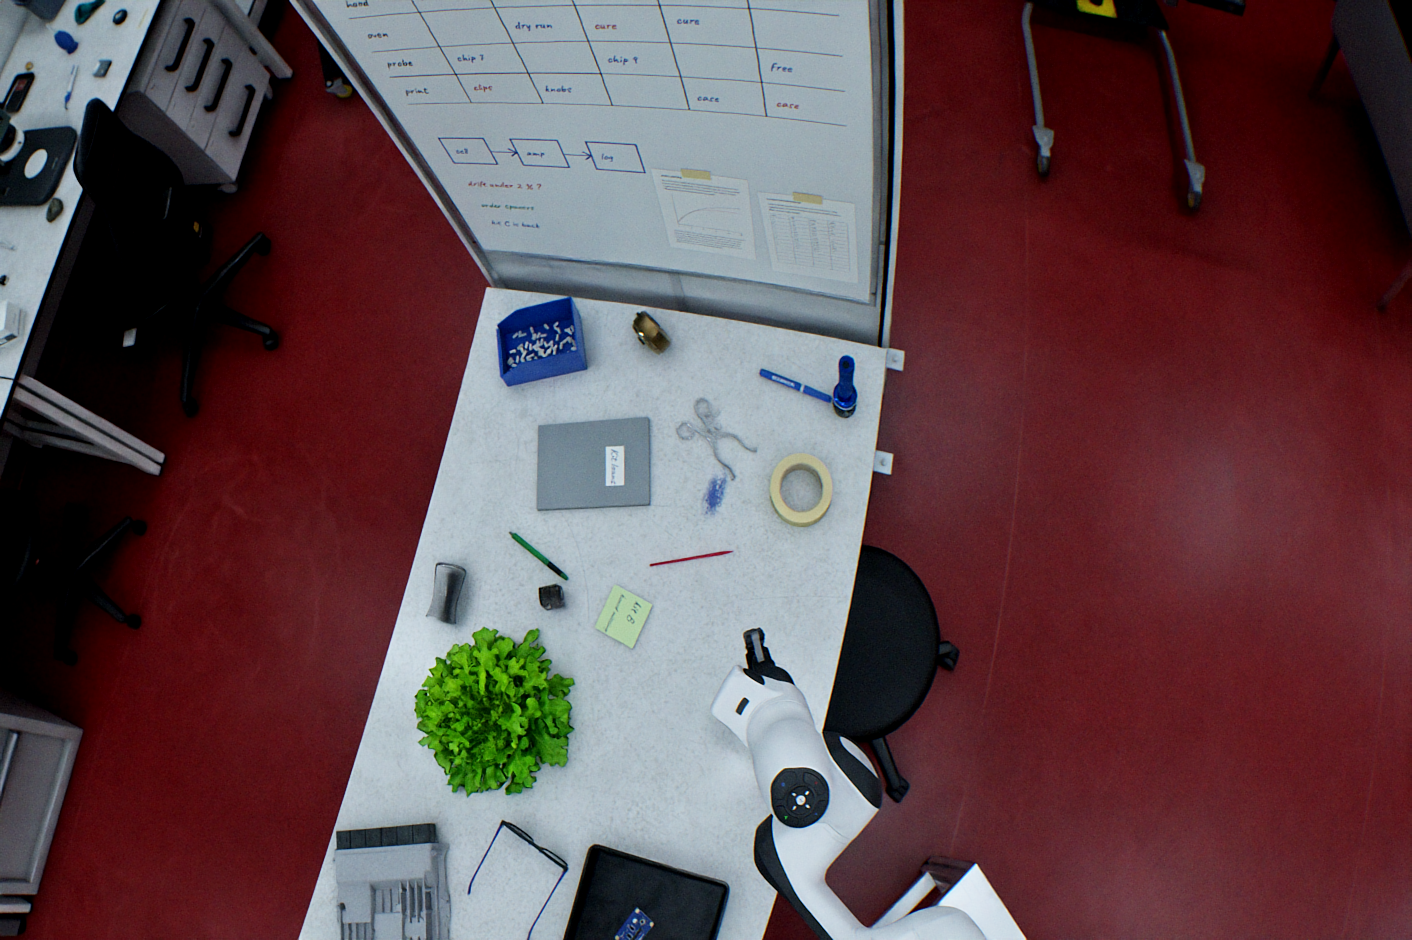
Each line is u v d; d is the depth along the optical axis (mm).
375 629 2584
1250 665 1197
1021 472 1660
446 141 1341
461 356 2617
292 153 3174
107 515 3270
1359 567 996
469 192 1464
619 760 1434
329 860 1689
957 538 1739
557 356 1574
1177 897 1222
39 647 3319
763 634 1065
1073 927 1379
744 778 1308
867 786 866
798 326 1423
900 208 1934
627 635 1466
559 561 1569
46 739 3005
